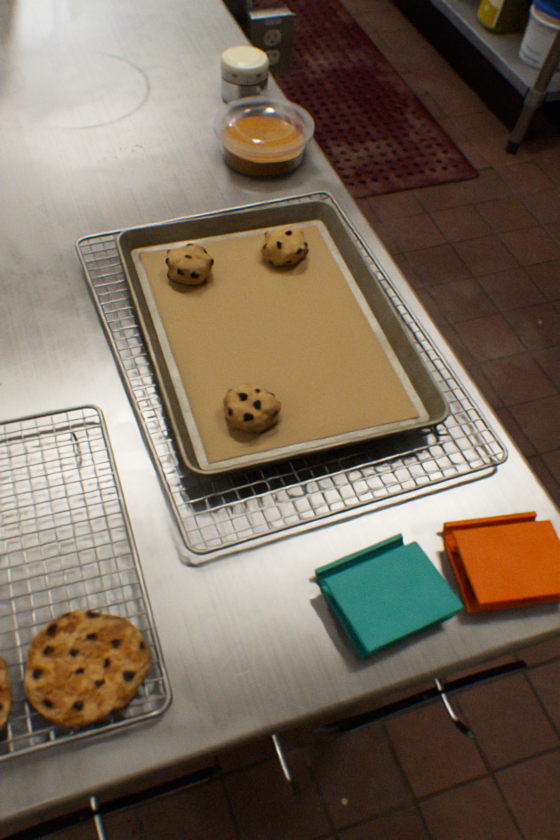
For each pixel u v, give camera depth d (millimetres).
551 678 1361
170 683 502
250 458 581
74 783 464
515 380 1767
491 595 515
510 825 1219
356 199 2128
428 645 525
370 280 679
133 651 482
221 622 527
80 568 528
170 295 678
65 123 860
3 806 455
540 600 544
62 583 539
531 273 1983
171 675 505
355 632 498
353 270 703
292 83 2435
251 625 527
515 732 1304
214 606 534
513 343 1834
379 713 592
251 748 1268
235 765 1252
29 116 865
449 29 2715
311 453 565
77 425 619
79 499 579
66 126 857
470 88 2494
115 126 862
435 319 1870
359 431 601
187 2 1037
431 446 600
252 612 533
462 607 509
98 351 666
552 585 522
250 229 734
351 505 565
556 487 1600
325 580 520
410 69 2543
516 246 2043
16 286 707
